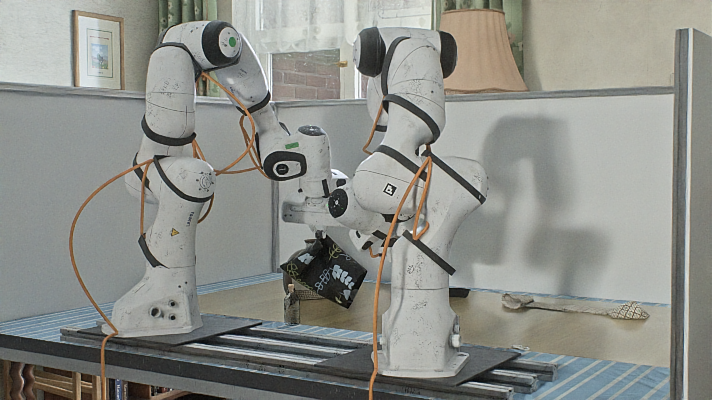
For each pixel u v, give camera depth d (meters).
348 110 3.188
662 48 3.313
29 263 2.471
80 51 3.955
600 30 3.423
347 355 1.821
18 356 2.233
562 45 3.499
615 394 1.666
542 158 2.827
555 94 2.781
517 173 2.872
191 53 2.124
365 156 3.160
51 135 2.522
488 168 2.923
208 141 3.060
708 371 1.525
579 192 2.771
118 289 2.740
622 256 2.712
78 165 2.602
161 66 2.065
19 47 3.703
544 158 2.824
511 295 2.641
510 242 2.894
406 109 1.770
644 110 2.660
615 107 2.703
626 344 2.091
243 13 4.315
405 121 1.764
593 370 1.848
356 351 1.858
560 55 3.505
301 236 3.316
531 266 2.861
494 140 2.908
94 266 2.660
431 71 1.799
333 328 2.293
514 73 3.116
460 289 2.768
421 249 1.728
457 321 1.788
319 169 2.407
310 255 2.513
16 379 2.832
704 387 1.502
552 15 3.514
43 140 2.500
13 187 2.423
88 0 4.001
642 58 3.350
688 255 1.392
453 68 1.937
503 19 3.162
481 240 2.946
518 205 2.875
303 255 2.521
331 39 4.081
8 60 3.660
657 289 2.663
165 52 2.071
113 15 4.125
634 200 2.686
